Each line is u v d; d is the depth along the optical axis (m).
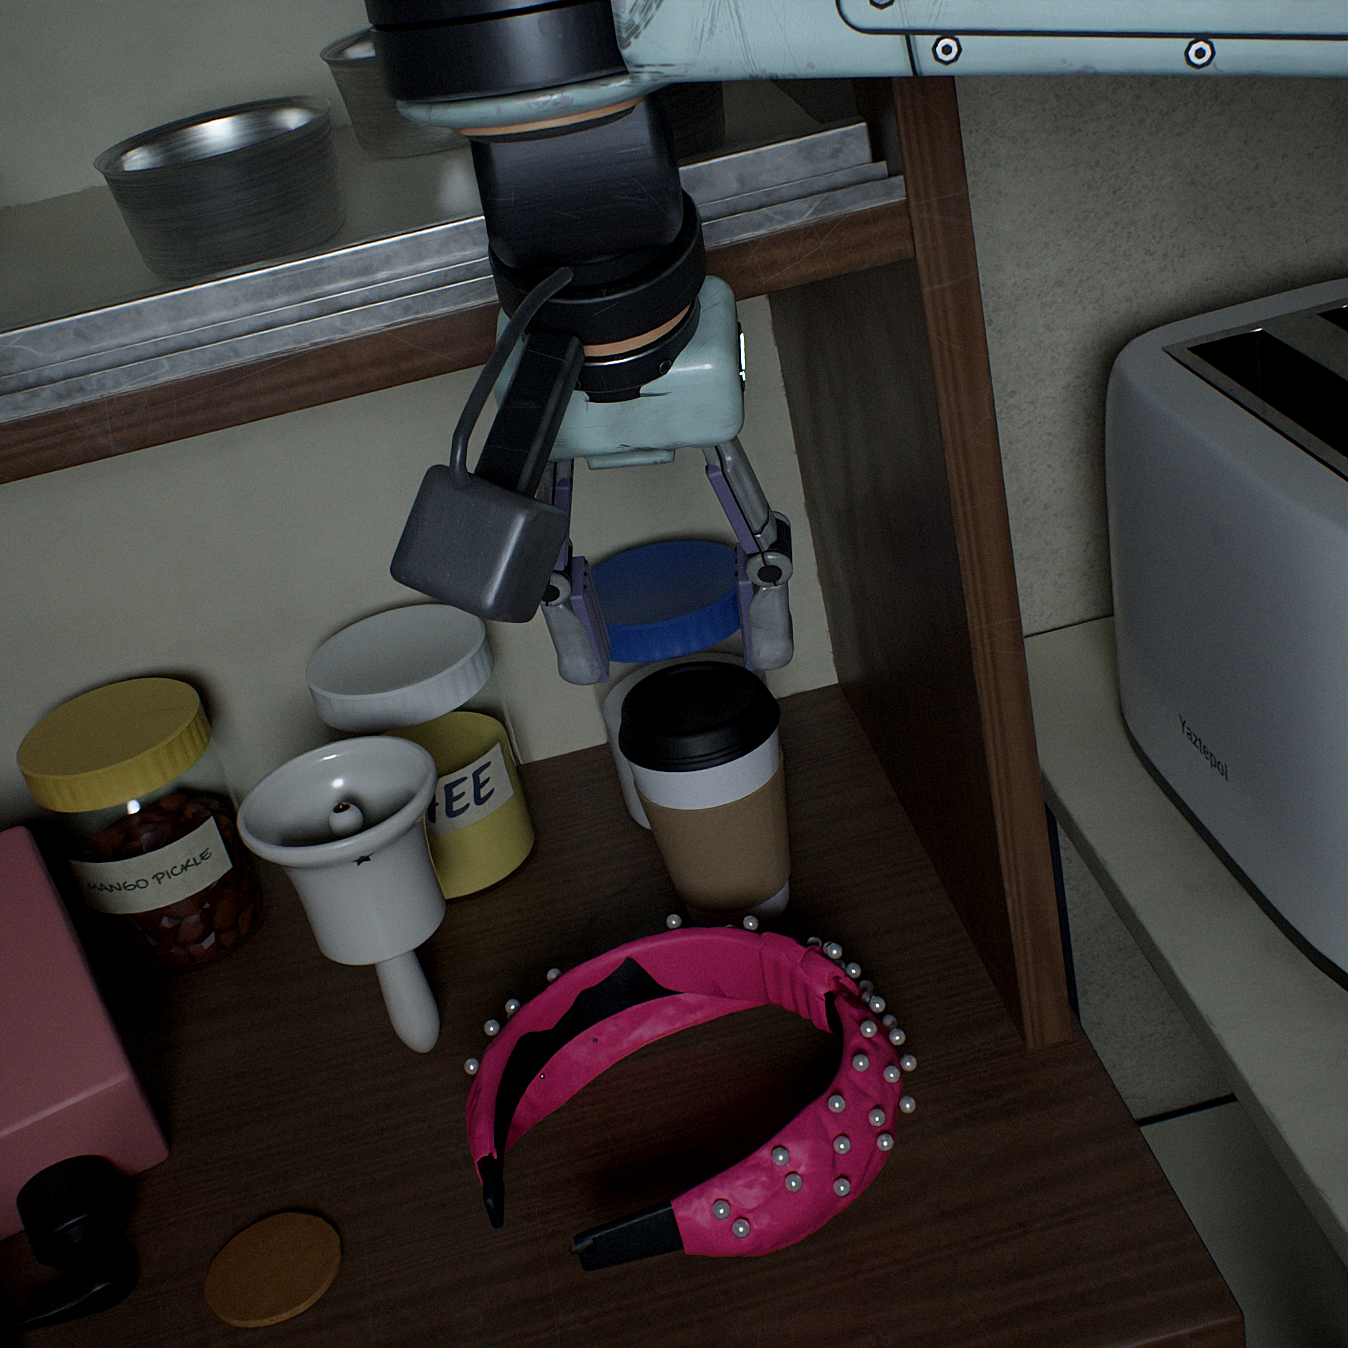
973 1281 0.596
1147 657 0.774
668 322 0.394
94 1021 0.678
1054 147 0.846
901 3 0.264
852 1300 0.599
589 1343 0.605
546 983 0.774
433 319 0.520
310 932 0.841
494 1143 0.627
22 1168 0.663
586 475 0.865
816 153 0.542
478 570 0.340
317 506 0.851
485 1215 0.665
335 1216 0.680
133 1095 0.675
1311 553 0.608
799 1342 0.589
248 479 0.840
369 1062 0.753
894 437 0.633
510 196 0.358
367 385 0.526
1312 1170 0.614
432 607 0.842
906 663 0.725
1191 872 0.760
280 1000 0.801
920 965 0.736
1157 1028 1.106
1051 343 0.891
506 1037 0.662
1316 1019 0.673
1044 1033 0.679
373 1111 0.726
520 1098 0.671
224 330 0.533
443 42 0.272
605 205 0.360
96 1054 0.670
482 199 0.360
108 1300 0.656
